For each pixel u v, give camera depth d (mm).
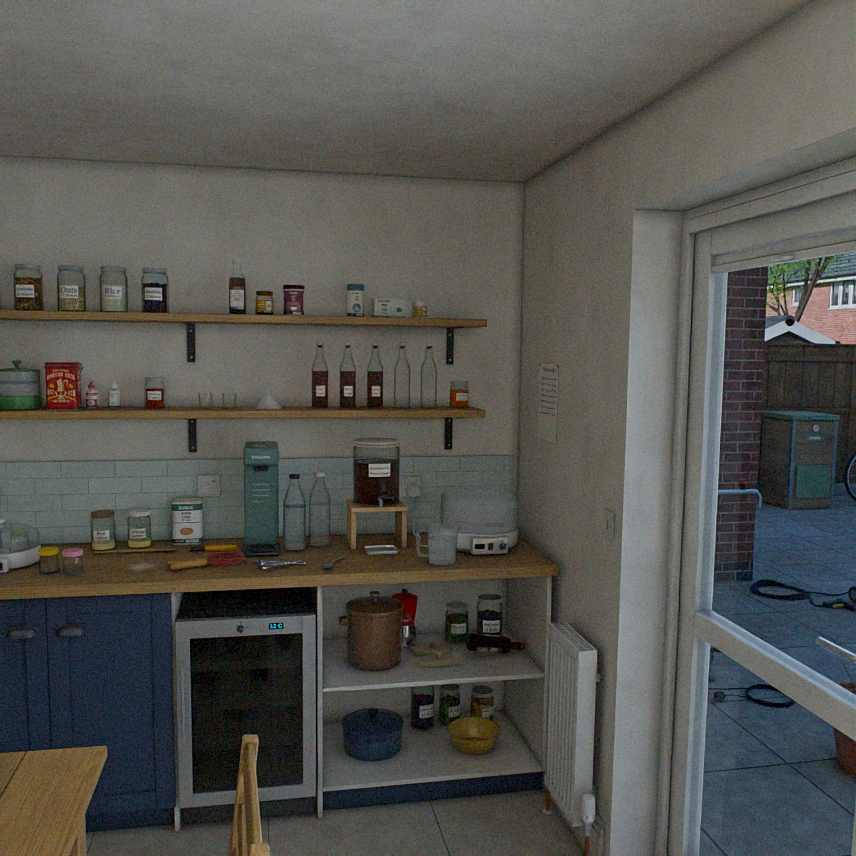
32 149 2913
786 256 1954
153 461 3229
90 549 3106
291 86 2184
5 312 2872
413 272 3366
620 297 2498
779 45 1712
